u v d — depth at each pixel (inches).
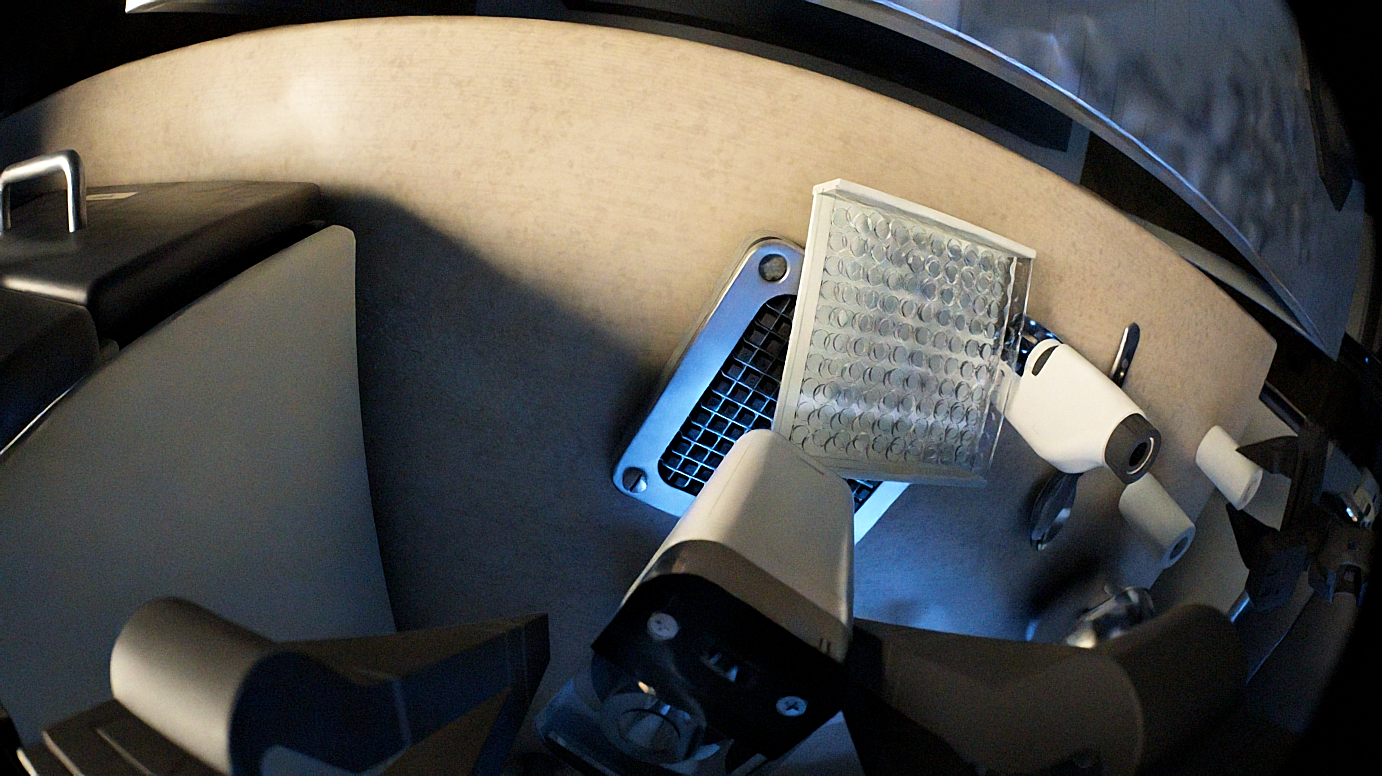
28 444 2.31
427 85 8.38
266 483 6.86
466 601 14.39
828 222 8.95
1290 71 4.36
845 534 3.99
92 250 4.10
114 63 28.54
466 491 12.49
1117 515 13.40
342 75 8.13
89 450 3.09
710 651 2.86
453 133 8.83
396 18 7.77
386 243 9.76
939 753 2.38
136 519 3.84
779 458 4.64
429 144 8.90
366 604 11.44
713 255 9.94
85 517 2.98
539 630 3.67
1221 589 23.63
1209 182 7.06
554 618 14.60
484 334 10.67
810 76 8.39
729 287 9.38
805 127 8.80
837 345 9.42
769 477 4.16
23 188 7.67
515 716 3.12
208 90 7.83
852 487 11.30
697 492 11.33
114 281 3.74
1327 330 8.27
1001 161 8.81
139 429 3.91
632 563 13.49
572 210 9.56
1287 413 19.91
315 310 7.81
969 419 10.13
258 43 7.53
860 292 9.28
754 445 4.76
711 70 8.37
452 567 13.74
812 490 4.40
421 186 9.27
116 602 3.31
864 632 3.07
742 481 3.92
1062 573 14.51
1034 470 12.32
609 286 10.22
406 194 9.33
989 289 9.60
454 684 2.43
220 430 5.56
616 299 10.34
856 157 9.00
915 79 26.24
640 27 28.79
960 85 26.09
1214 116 6.23
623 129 8.88
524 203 9.48
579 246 9.87
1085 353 10.70
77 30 24.19
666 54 8.25
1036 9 6.16
